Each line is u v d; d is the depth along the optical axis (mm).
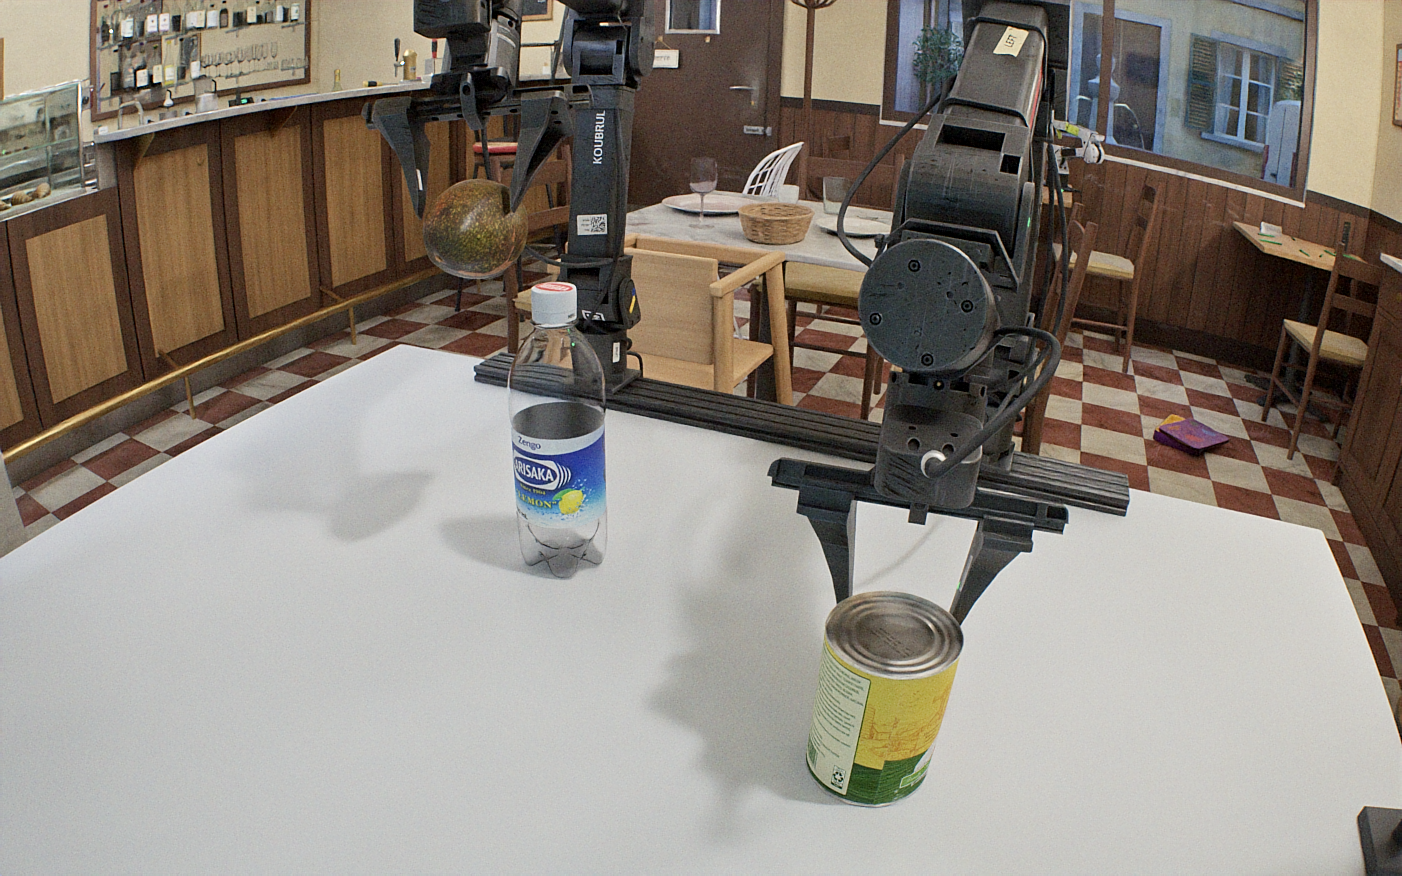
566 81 4553
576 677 546
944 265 373
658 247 1836
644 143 4683
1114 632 592
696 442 880
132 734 438
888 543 711
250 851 377
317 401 949
